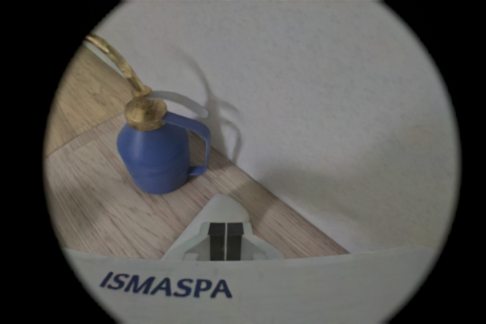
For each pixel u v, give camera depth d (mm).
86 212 193
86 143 245
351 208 199
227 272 58
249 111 207
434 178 127
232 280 55
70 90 298
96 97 302
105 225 192
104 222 193
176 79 253
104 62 371
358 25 105
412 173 137
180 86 257
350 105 139
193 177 257
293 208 265
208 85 222
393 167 145
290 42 138
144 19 218
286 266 63
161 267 57
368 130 141
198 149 288
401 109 118
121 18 245
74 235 175
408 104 113
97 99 300
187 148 208
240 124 229
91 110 283
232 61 181
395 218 170
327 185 201
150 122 158
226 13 152
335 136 162
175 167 201
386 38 99
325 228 247
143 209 215
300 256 226
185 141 201
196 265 61
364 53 113
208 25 171
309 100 158
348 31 110
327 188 204
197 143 294
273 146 216
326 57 129
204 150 289
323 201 220
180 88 260
